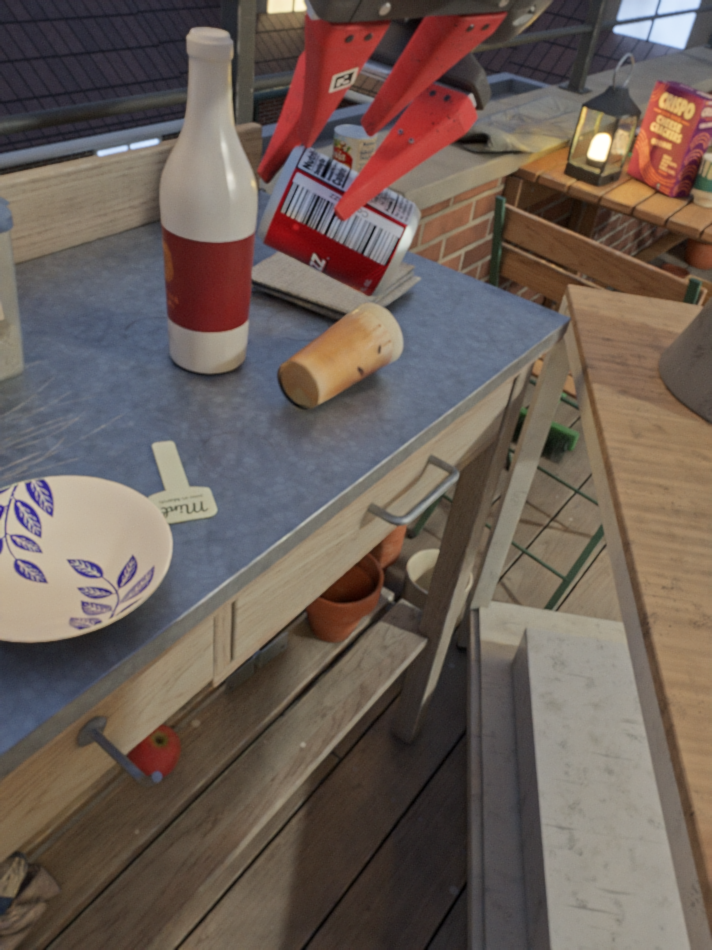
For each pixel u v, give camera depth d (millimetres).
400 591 1765
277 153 510
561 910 1020
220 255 668
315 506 620
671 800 557
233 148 637
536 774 1172
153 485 616
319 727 1128
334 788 1379
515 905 1117
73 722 472
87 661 483
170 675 598
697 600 674
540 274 1490
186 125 627
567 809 1131
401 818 1375
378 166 467
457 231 1813
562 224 2365
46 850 950
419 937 1208
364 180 469
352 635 1268
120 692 550
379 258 493
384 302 881
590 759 1200
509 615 1546
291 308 872
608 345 1023
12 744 435
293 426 700
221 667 664
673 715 577
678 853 534
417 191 1534
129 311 822
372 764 1424
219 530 586
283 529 595
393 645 1261
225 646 651
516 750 1312
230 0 1207
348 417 721
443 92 463
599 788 1164
